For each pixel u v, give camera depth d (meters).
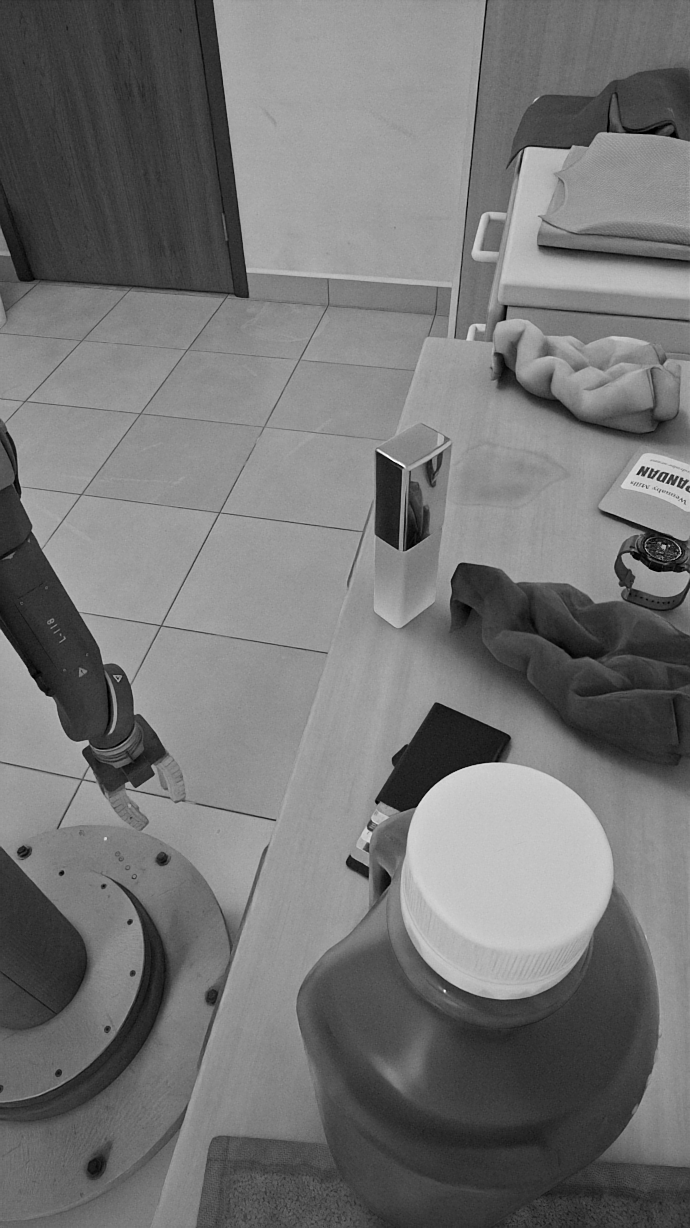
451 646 0.476
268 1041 0.325
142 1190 0.965
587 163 0.927
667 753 0.392
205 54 2.173
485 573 0.431
